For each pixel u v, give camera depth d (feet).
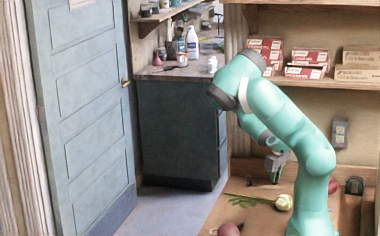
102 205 11.117
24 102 8.535
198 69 13.087
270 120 5.351
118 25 11.341
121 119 11.829
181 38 14.612
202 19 18.092
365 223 6.025
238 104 5.993
